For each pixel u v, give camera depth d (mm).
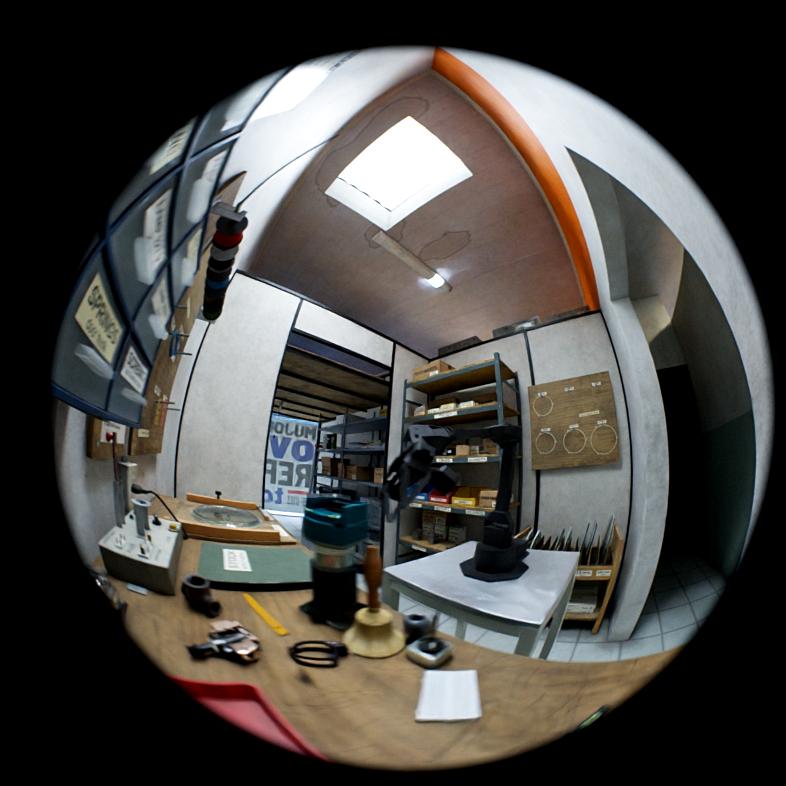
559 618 483
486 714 59
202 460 1025
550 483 1590
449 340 4199
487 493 1542
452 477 467
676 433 1398
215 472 1078
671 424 1470
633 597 516
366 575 225
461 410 1804
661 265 1161
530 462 1754
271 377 1461
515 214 1607
